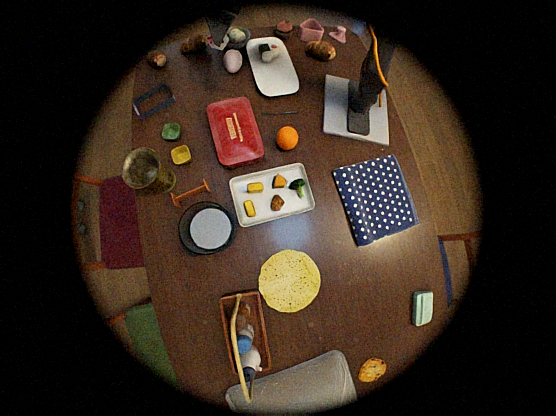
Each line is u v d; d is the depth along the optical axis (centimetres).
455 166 146.4
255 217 48.6
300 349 45.2
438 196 139.6
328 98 54.5
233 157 45.3
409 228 52.6
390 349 47.1
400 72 155.4
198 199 48.2
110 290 107.6
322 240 49.7
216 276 46.0
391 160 54.3
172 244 46.0
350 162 53.6
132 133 48.9
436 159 144.5
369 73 39.1
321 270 48.6
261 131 52.4
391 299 49.2
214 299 45.2
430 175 141.5
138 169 41.1
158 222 46.4
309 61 57.7
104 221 70.2
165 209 47.0
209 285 45.5
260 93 54.1
